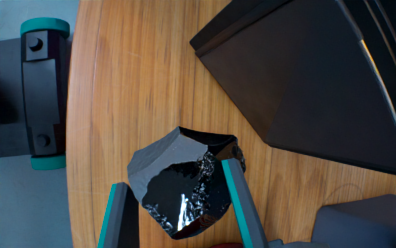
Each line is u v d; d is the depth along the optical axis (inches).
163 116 7.63
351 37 2.79
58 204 37.69
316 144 5.50
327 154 5.58
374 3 2.33
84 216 6.95
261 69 5.13
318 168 9.84
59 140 30.59
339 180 10.37
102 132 7.05
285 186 9.31
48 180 37.03
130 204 4.96
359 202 10.24
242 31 4.73
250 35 4.53
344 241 7.96
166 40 7.51
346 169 10.49
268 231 9.20
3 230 34.19
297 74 4.29
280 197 9.26
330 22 2.89
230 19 5.11
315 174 9.81
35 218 36.30
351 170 10.63
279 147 8.19
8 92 28.75
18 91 29.26
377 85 2.96
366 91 3.21
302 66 4.02
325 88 3.94
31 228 36.03
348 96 3.60
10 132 29.14
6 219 34.43
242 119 8.51
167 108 7.65
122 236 4.09
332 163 10.12
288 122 5.86
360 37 2.69
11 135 29.21
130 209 4.88
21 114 29.60
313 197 9.87
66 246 38.21
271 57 4.54
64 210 38.06
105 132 7.08
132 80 7.26
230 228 8.62
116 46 7.03
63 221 38.02
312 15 3.05
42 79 29.63
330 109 4.22
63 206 37.99
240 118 8.48
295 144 6.39
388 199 10.57
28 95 29.09
